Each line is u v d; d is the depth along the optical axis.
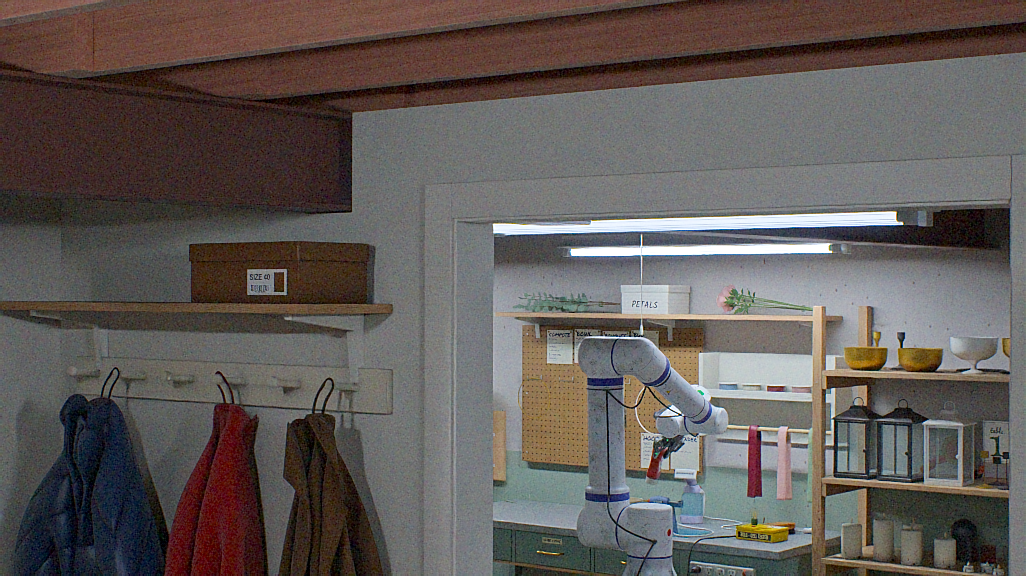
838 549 6.390
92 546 3.577
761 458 6.713
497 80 3.232
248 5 2.493
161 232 3.699
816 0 2.349
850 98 2.646
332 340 3.364
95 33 2.723
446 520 3.156
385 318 3.273
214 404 3.586
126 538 3.438
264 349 3.489
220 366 3.546
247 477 3.430
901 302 6.335
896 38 2.708
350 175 3.421
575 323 7.299
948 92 2.543
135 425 3.752
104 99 2.920
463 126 3.150
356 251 3.233
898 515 6.338
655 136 2.878
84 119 2.886
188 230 3.642
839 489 6.141
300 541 3.178
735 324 6.792
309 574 3.192
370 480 3.296
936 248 5.853
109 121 2.929
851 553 6.046
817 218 3.620
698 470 6.869
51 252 3.907
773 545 6.114
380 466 3.280
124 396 3.748
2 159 2.752
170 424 3.676
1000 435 5.834
